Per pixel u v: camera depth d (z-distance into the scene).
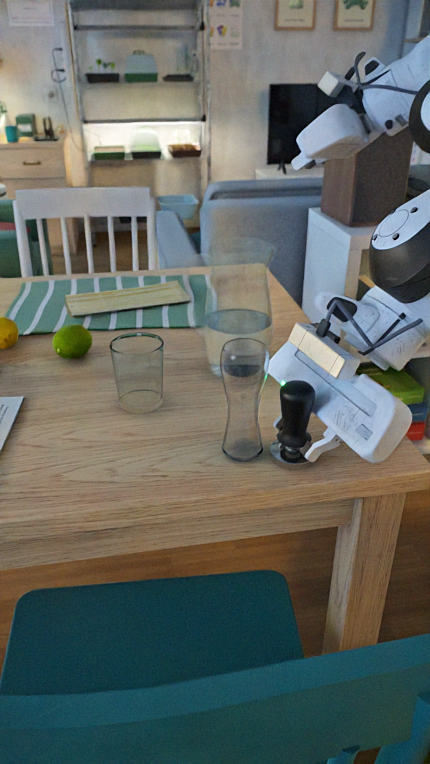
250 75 4.348
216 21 4.144
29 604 0.889
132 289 1.230
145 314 1.134
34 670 0.792
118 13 4.020
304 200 1.940
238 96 4.402
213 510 0.667
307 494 0.681
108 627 0.852
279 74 4.379
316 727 0.339
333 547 1.613
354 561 0.779
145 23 4.076
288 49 4.309
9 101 4.158
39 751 0.311
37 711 0.308
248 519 0.737
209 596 0.901
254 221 1.893
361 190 1.601
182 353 0.984
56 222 3.974
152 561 1.571
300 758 0.352
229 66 4.295
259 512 0.735
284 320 1.109
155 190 4.623
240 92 4.391
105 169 4.484
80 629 0.849
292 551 1.601
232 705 0.311
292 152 4.426
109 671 0.790
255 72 4.344
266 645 0.824
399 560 1.569
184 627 0.851
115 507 0.643
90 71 4.156
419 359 2.019
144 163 4.513
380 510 0.742
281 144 4.384
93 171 4.476
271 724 0.328
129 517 0.651
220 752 0.330
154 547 0.732
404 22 4.358
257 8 4.150
